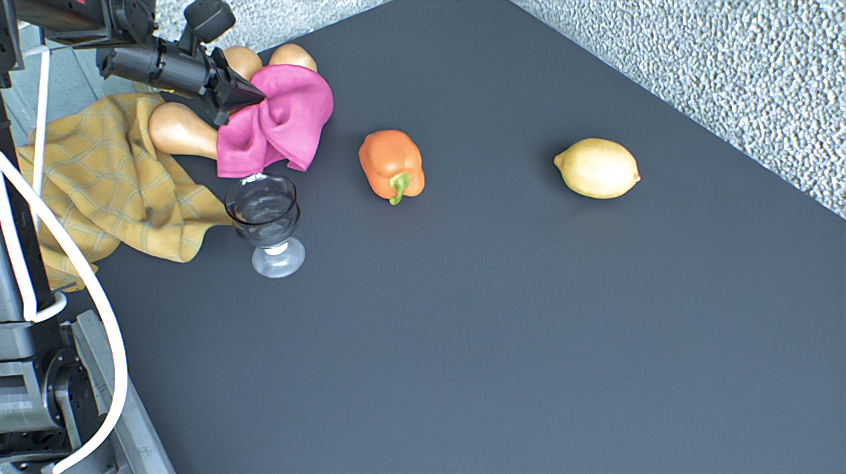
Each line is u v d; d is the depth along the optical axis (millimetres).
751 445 611
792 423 625
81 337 652
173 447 612
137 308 713
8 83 444
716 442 613
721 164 855
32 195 396
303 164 841
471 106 934
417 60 1007
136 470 565
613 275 740
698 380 655
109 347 638
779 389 648
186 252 759
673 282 733
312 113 847
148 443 574
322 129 904
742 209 804
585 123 909
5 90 1116
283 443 614
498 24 1070
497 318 703
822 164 845
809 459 602
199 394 647
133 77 712
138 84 1122
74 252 394
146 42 703
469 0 1119
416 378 657
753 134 910
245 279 738
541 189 827
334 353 676
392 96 950
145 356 675
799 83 819
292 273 743
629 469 597
